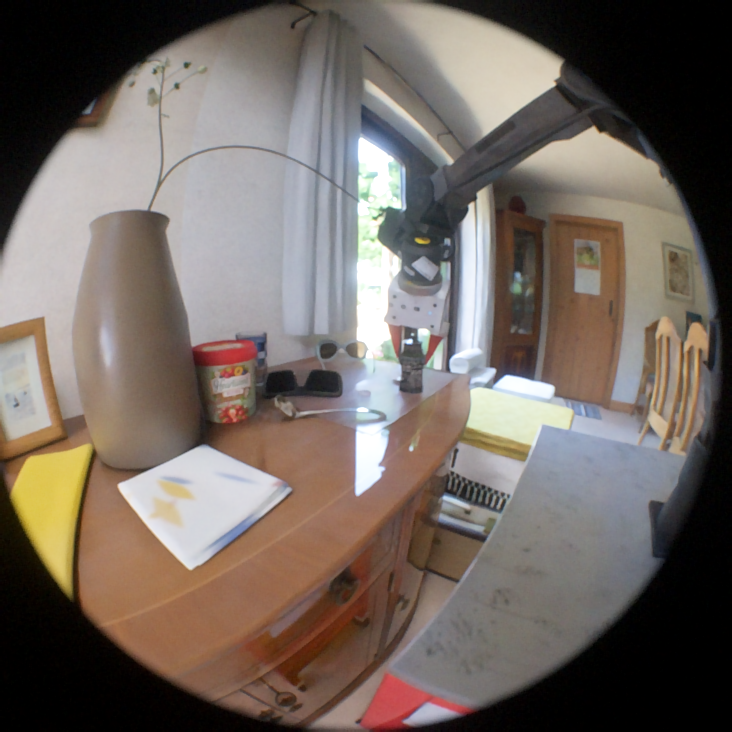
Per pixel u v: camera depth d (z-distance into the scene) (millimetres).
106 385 230
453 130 1576
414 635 655
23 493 139
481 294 2214
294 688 215
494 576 136
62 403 364
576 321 2563
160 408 274
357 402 515
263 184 665
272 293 767
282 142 670
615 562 108
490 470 965
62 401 364
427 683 71
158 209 470
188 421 317
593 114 116
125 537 167
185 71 357
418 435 393
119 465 251
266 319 767
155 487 237
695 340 651
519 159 230
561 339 2713
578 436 300
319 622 231
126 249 232
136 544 164
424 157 1654
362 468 316
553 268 2520
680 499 92
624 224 1851
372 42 740
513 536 168
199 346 441
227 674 129
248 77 501
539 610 100
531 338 2602
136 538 171
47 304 316
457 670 76
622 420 2044
